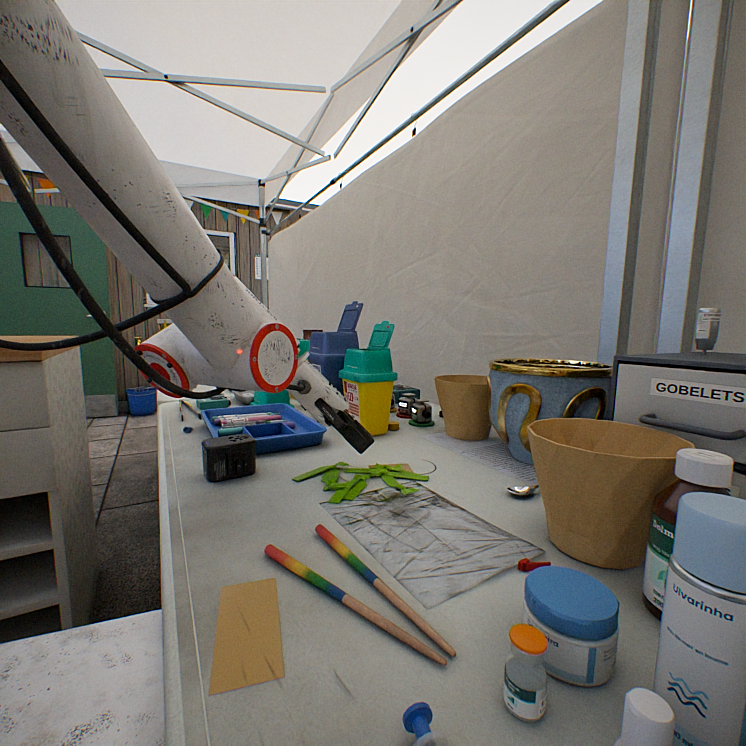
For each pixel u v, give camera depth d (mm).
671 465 344
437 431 895
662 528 315
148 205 306
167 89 2427
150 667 357
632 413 476
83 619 1159
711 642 198
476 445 792
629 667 277
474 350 1238
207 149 2874
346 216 1970
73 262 3787
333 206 2099
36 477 913
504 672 249
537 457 416
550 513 422
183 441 794
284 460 691
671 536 308
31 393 890
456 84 1223
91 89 263
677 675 212
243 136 2753
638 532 372
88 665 358
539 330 1030
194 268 347
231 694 253
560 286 971
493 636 303
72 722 307
